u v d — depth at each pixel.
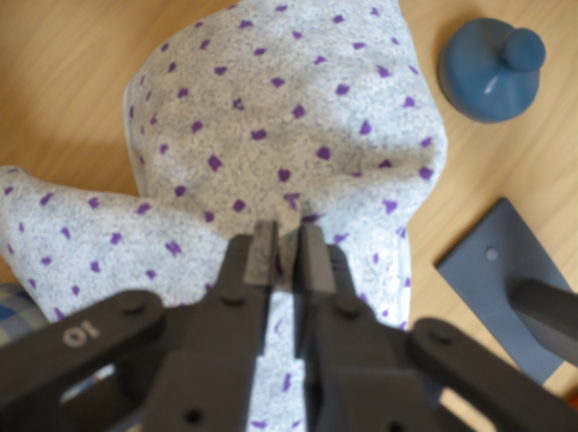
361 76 0.129
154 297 0.064
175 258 0.123
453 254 0.189
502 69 0.160
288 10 0.144
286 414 0.121
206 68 0.141
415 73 0.137
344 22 0.141
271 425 0.119
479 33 0.165
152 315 0.059
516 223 0.189
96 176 0.184
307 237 0.098
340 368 0.054
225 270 0.085
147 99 0.155
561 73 0.189
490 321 0.193
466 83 0.168
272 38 0.141
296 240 0.104
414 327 0.066
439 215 0.193
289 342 0.117
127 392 0.062
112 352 0.052
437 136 0.120
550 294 0.167
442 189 0.192
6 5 0.173
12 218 0.134
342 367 0.055
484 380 0.055
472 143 0.191
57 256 0.133
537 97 0.190
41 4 0.174
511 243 0.190
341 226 0.115
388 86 0.127
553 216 0.196
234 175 0.128
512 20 0.185
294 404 0.122
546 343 0.178
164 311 0.062
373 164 0.132
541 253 0.191
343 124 0.128
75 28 0.177
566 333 0.143
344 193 0.110
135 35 0.179
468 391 0.054
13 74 0.177
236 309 0.065
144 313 0.060
